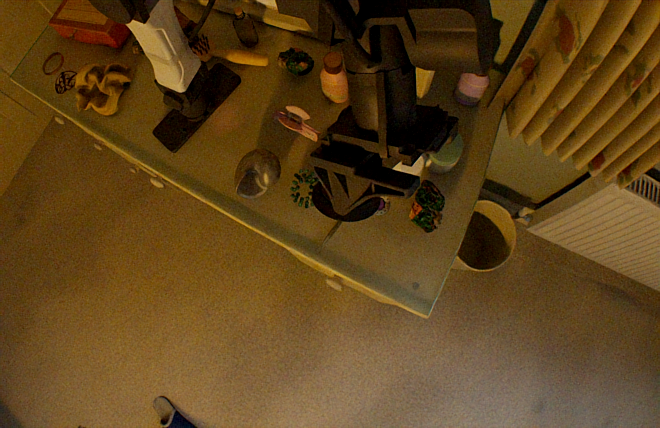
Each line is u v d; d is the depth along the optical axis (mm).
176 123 752
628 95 303
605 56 302
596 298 788
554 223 769
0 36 1509
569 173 693
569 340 774
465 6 199
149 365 1239
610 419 493
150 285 1387
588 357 700
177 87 599
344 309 1136
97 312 1397
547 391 723
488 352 893
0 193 1823
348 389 1005
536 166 770
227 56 777
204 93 715
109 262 1483
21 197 1787
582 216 653
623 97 312
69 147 1826
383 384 975
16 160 1849
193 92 638
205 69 640
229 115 734
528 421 699
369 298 1125
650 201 423
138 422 1140
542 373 767
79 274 1499
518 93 514
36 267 1578
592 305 785
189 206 1489
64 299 1465
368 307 1112
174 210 1501
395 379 969
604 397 570
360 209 372
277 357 1129
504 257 844
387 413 921
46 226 1661
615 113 359
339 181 334
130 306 1370
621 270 668
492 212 942
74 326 1395
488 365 872
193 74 614
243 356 1164
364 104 299
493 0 504
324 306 1162
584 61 341
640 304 663
